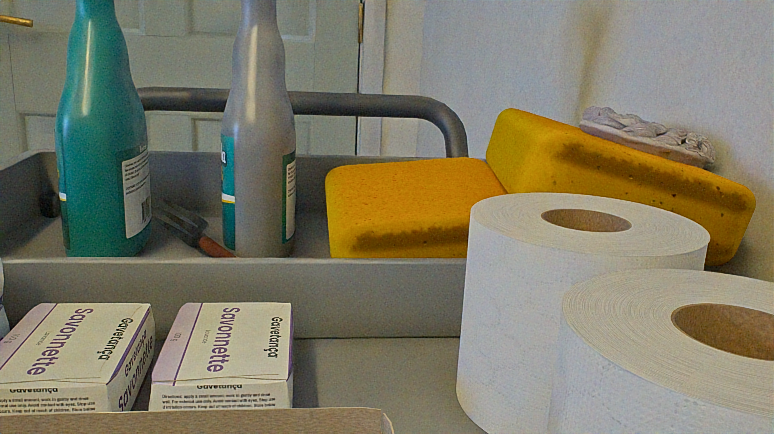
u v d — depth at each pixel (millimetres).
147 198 562
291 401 310
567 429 210
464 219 418
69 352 312
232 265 394
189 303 372
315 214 675
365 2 1605
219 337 334
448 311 419
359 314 412
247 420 199
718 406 167
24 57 1557
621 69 622
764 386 177
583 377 200
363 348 405
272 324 352
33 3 1533
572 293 235
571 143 382
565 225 353
